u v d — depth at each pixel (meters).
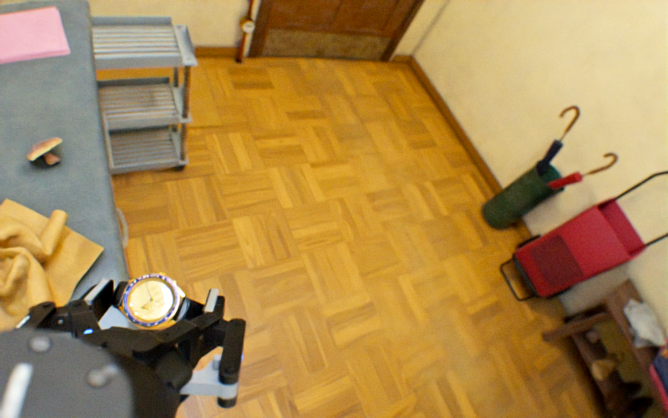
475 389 1.576
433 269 1.834
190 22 1.777
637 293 1.665
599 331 1.894
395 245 1.821
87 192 0.505
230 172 1.676
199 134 1.718
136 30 1.100
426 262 1.840
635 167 1.616
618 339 1.806
